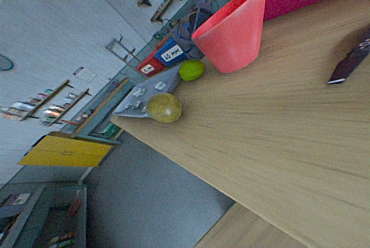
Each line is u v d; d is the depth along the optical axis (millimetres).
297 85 118
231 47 152
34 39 1640
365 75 91
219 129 145
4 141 1650
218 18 179
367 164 66
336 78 97
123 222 1116
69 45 1892
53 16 1713
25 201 1301
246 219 156
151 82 492
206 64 292
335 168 72
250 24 130
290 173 83
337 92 95
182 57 430
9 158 1714
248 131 120
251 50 163
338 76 97
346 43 114
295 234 67
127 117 444
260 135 111
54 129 1983
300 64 131
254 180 93
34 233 989
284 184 81
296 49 147
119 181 1588
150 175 1284
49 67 1793
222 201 735
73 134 1782
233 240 152
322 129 87
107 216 1306
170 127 216
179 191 956
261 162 97
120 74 2521
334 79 97
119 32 2339
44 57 1738
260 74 159
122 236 1028
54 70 1836
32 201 1234
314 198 70
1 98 1557
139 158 1632
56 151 1802
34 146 1708
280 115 111
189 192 900
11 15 1478
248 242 143
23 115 1718
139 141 1953
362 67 95
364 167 66
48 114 1794
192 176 967
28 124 1770
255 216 153
